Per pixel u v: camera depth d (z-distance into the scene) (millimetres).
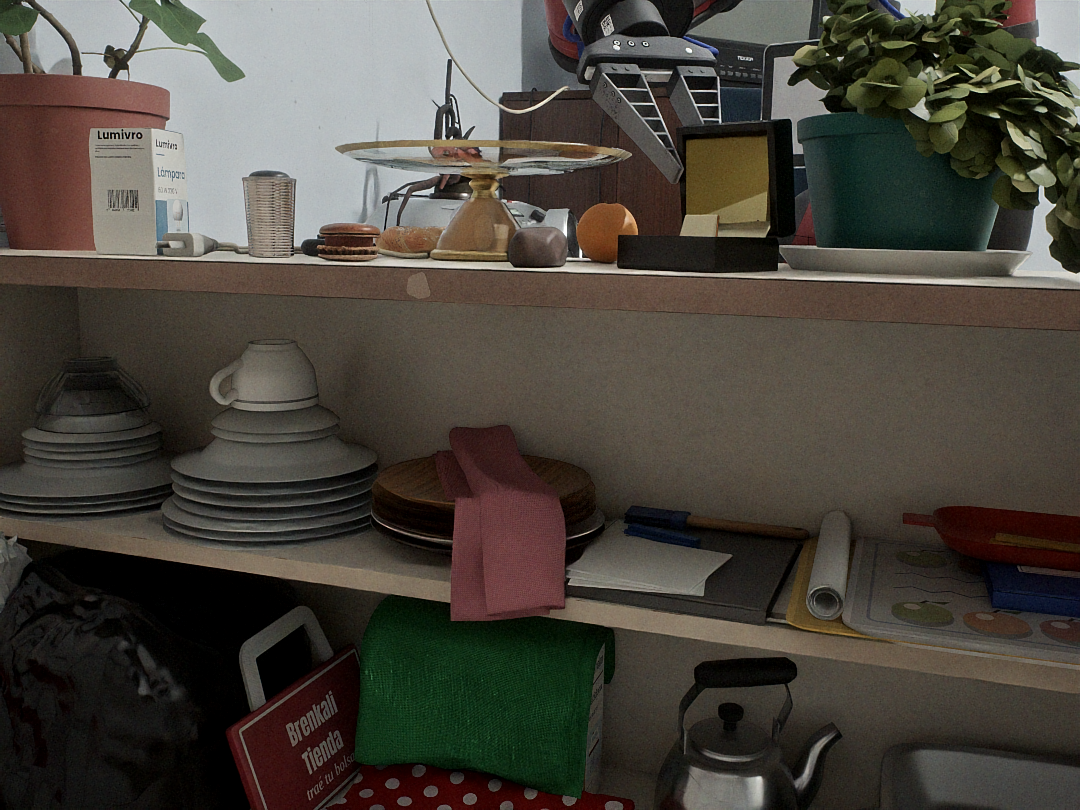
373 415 1090
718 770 895
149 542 934
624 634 1034
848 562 872
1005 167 669
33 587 902
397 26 1927
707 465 977
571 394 1012
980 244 764
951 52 793
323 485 941
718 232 774
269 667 988
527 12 2564
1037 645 683
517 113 2206
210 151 1436
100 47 1225
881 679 954
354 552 907
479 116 2326
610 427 1004
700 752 917
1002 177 684
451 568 869
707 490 981
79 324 1204
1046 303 589
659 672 1028
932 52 705
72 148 976
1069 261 692
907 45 699
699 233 742
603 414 1004
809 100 1317
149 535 945
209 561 914
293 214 872
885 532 932
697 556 851
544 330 1011
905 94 658
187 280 795
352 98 1791
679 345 968
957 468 902
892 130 723
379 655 976
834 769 983
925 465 911
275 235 860
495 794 966
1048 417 871
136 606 904
